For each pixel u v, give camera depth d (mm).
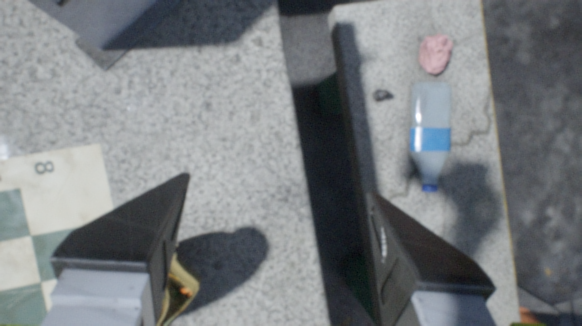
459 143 731
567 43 1236
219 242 383
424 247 130
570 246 1276
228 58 375
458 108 727
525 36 1212
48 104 353
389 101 706
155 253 108
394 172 714
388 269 136
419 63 711
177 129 371
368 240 725
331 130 1132
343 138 1139
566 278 1280
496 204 750
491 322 110
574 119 1254
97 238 108
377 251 148
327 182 1138
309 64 1112
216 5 371
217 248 383
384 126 707
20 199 353
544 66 1228
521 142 1229
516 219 1241
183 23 367
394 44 702
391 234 136
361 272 1036
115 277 102
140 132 366
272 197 389
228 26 374
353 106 696
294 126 390
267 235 390
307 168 1126
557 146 1250
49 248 359
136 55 362
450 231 738
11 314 357
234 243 385
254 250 389
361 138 701
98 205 363
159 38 364
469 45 724
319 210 1139
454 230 739
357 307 1173
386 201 160
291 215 393
